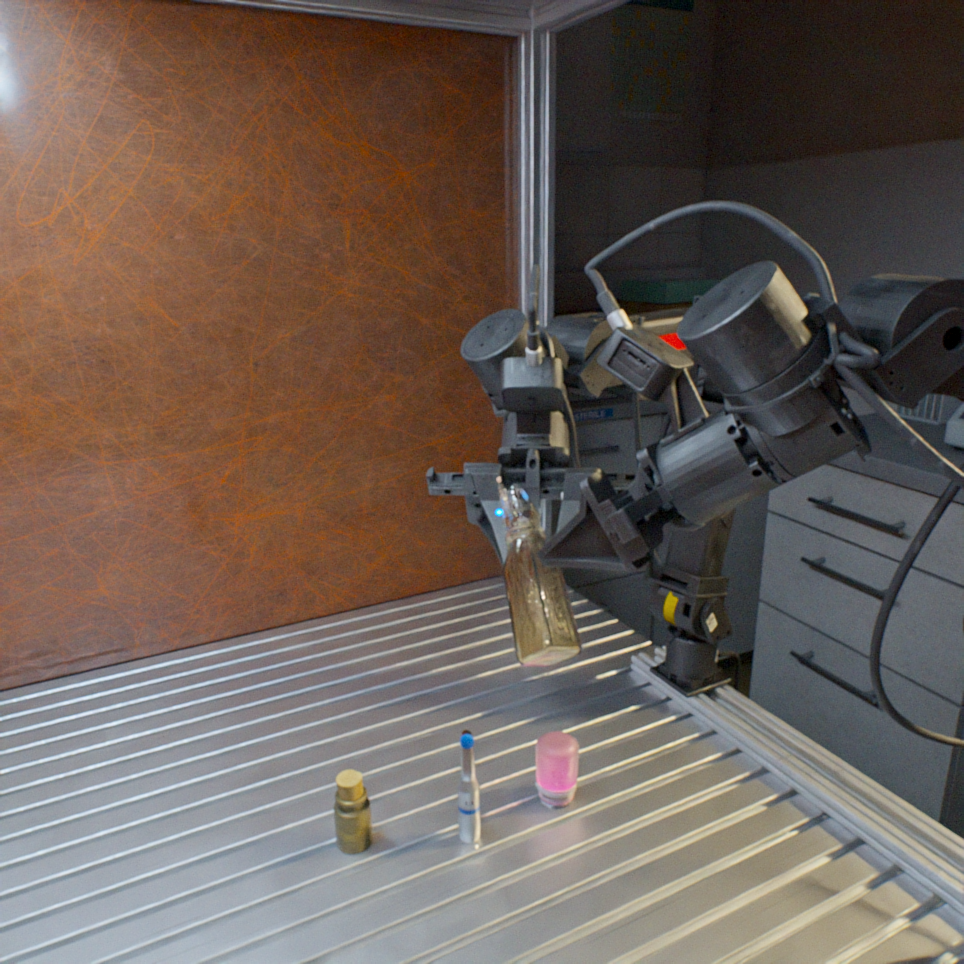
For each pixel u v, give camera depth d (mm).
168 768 851
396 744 888
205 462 1046
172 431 1017
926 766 1440
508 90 1106
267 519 1106
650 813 768
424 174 1082
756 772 828
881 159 1975
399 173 1066
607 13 1906
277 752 870
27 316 910
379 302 1100
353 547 1179
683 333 429
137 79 900
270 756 863
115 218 925
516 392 584
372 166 1047
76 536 996
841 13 2018
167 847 736
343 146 1023
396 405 1152
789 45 2177
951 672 1368
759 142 2321
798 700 1708
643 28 2310
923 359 406
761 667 1798
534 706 947
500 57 1089
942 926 638
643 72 2347
